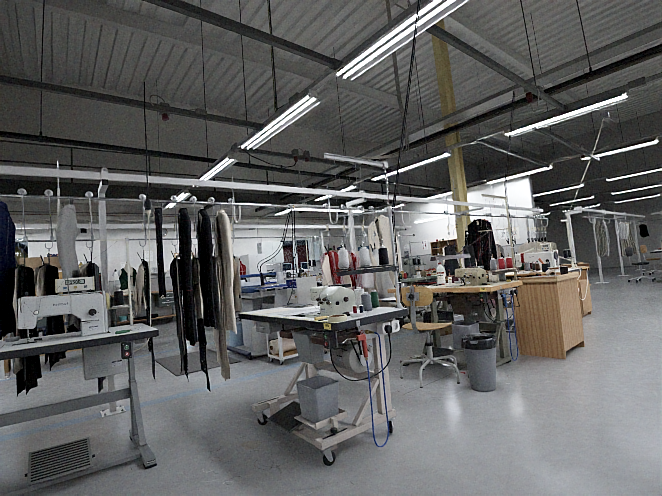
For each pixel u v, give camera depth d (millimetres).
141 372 4294
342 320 1796
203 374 3992
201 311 2895
